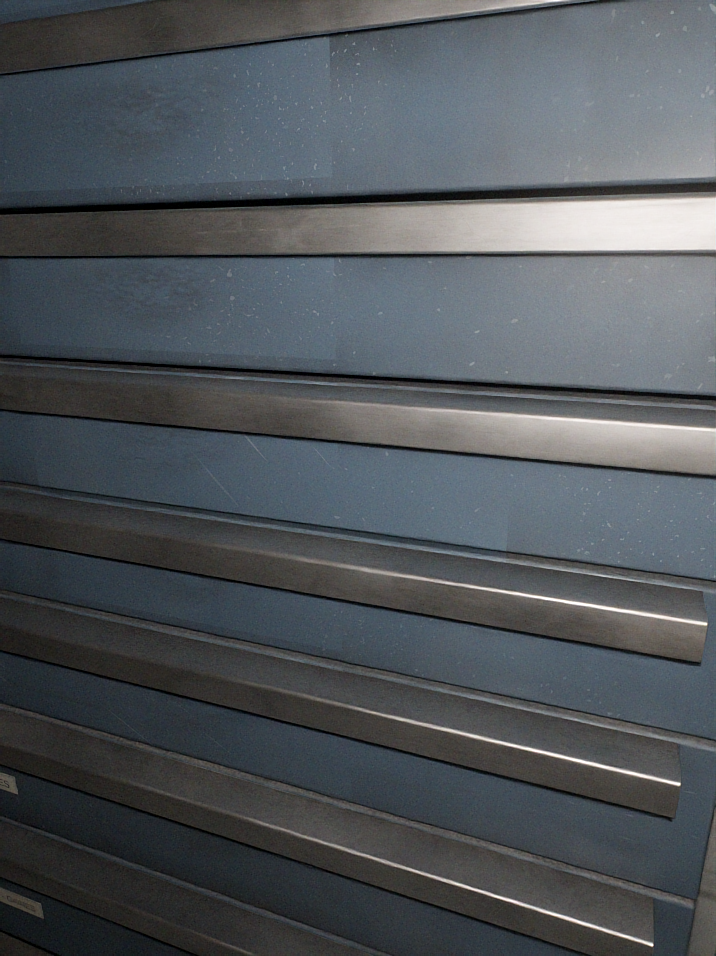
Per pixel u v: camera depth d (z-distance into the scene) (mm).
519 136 337
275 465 443
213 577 489
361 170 368
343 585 411
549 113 329
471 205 322
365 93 356
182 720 544
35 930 717
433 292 374
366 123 360
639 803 384
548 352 362
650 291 337
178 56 385
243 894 581
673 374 344
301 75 365
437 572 395
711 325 332
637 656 395
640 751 396
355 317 394
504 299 362
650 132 317
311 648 477
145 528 461
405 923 524
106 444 488
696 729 395
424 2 304
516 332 365
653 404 352
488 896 443
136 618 539
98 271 447
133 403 426
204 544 440
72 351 474
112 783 545
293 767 517
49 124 427
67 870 624
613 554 382
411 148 356
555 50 321
